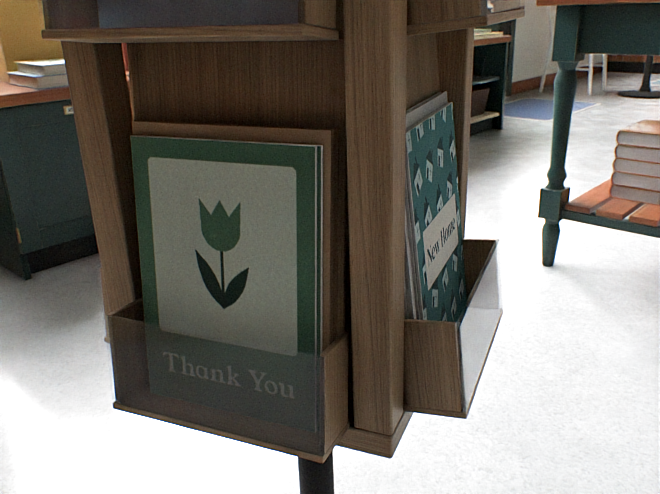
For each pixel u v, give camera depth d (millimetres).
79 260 2020
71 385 1340
